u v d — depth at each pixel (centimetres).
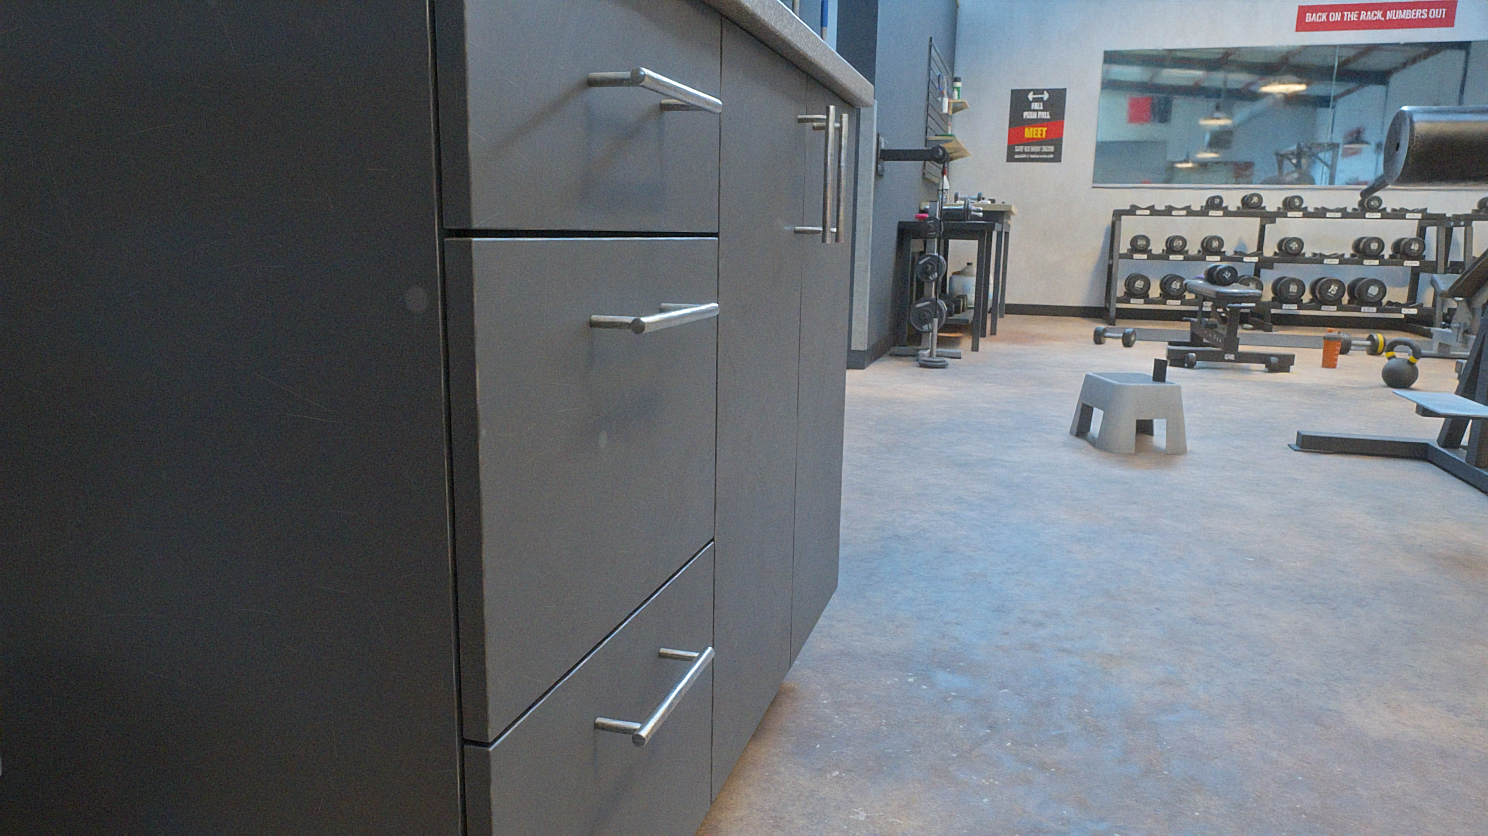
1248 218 823.9
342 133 52.3
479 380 53.1
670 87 65.0
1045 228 868.4
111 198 57.1
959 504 257.2
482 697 56.5
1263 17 795.5
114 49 55.2
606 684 72.9
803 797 122.3
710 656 82.9
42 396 61.2
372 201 52.5
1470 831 118.0
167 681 62.6
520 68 54.9
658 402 79.1
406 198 51.9
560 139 60.0
